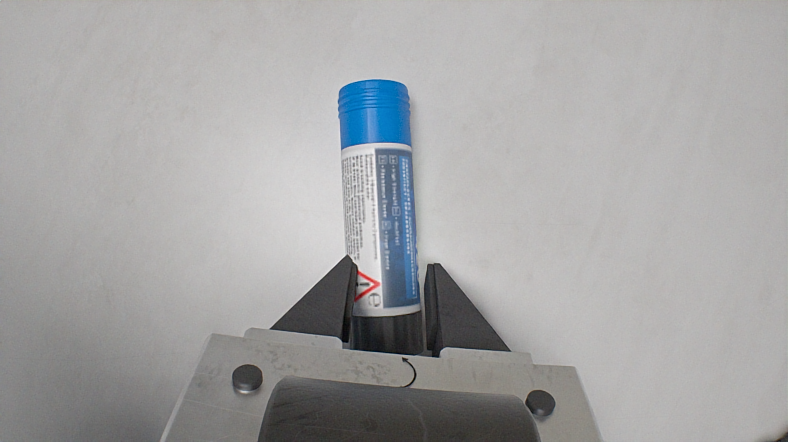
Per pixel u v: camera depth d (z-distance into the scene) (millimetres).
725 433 179
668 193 187
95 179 195
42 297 193
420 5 196
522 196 189
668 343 183
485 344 134
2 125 199
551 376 105
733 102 189
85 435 188
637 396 182
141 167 195
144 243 193
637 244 186
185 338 190
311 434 68
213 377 95
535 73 192
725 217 185
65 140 197
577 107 191
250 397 92
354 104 169
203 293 191
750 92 189
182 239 192
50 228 195
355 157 168
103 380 190
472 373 104
